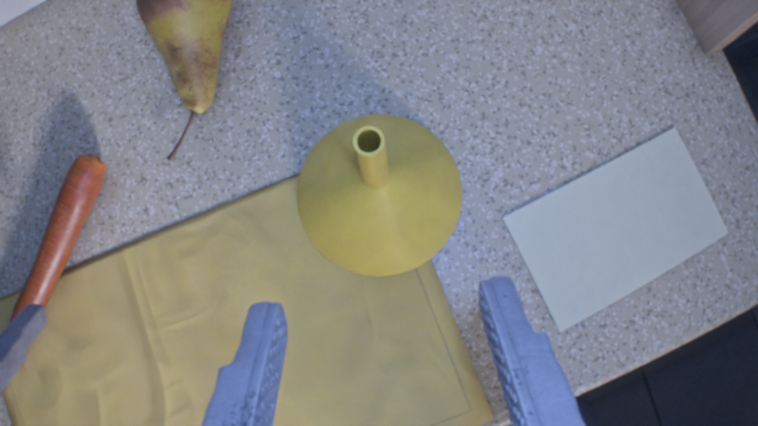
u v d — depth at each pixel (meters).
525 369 0.146
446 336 0.360
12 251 0.383
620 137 0.376
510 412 0.151
